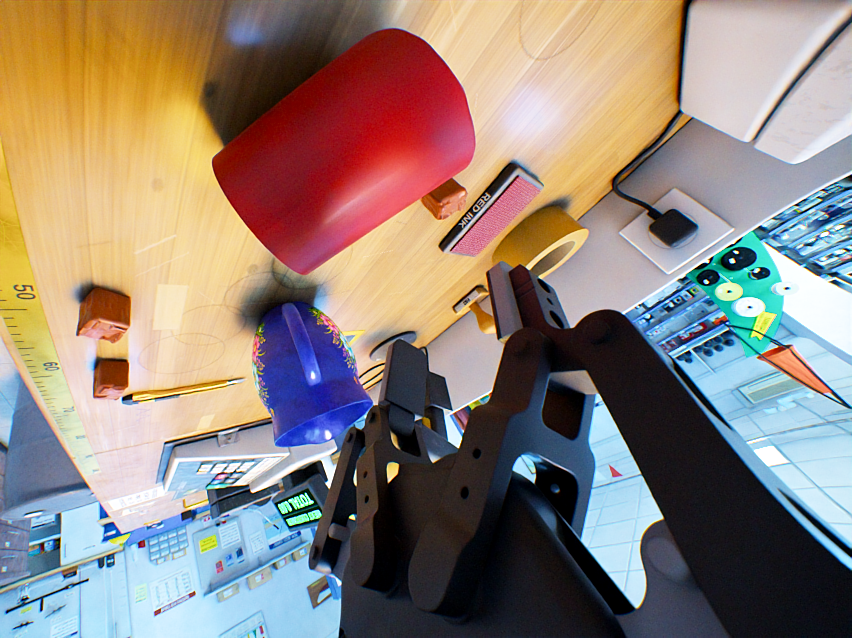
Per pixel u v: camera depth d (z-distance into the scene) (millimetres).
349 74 100
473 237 300
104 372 234
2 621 2635
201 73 116
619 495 4040
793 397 2791
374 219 129
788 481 2443
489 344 521
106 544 3235
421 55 94
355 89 99
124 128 120
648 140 307
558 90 198
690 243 305
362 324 402
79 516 3270
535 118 213
